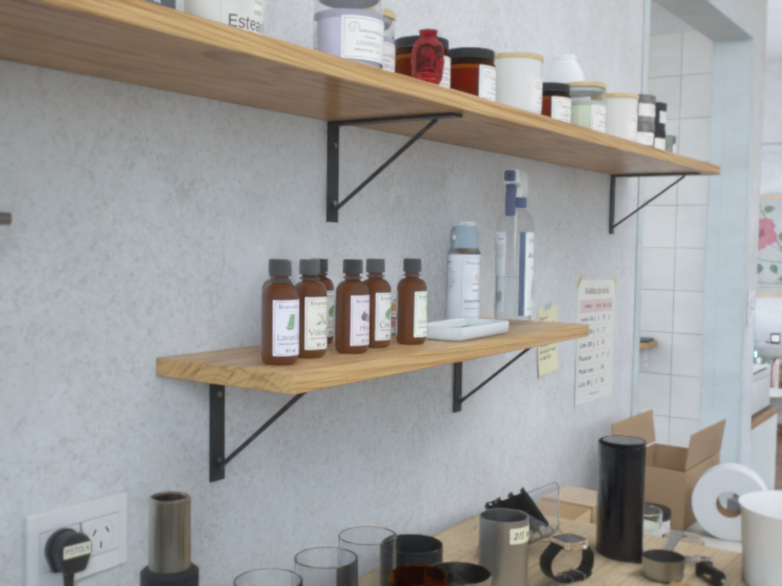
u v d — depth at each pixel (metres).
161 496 0.787
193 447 1.031
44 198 0.859
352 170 1.251
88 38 0.721
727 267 3.089
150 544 0.768
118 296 0.935
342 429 1.260
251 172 1.088
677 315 3.267
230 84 0.925
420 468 1.433
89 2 0.640
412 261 1.134
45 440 0.872
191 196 1.011
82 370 0.903
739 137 3.051
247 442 1.027
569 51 1.824
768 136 5.945
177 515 0.763
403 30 1.337
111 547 0.932
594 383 2.011
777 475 5.528
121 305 0.939
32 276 0.852
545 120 1.257
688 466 1.875
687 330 3.250
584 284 1.940
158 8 0.691
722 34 2.970
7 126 0.824
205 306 1.036
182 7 0.987
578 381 1.935
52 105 0.861
